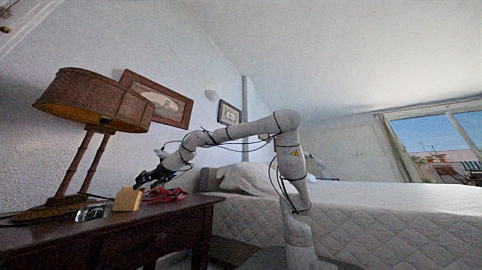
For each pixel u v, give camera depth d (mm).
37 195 608
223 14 1792
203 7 1744
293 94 3013
